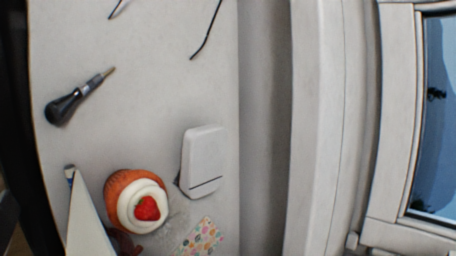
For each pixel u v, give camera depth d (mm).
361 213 424
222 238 440
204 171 333
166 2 293
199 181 334
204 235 407
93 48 242
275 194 422
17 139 739
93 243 71
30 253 313
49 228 972
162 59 308
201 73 354
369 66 372
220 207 425
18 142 743
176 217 362
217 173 355
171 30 308
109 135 275
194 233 391
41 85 208
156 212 251
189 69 339
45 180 224
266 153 421
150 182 259
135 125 297
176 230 366
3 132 686
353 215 437
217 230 427
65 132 237
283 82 373
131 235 312
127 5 258
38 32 192
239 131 455
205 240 411
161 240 348
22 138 849
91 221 81
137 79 289
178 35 317
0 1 698
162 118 323
